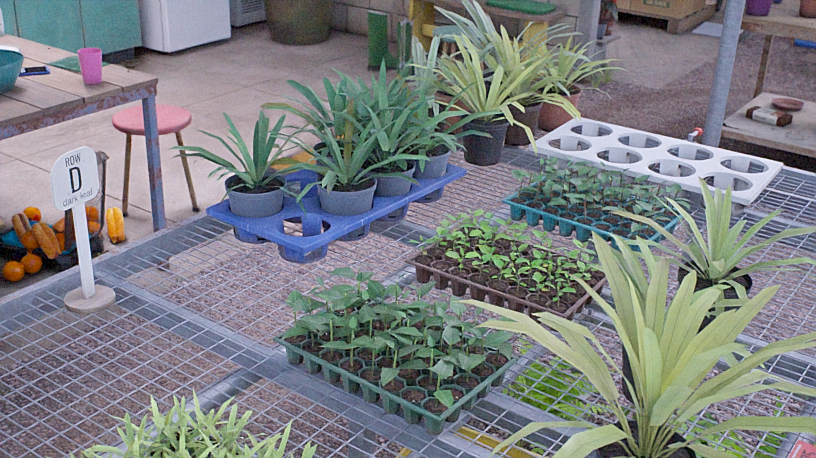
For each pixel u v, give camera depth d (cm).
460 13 629.7
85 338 314.5
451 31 515.3
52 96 305.5
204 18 629.2
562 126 256.6
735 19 262.5
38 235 347.6
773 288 127.4
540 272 185.1
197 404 136.0
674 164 236.7
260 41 661.6
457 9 630.0
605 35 616.1
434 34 510.6
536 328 120.1
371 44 596.4
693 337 130.3
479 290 180.5
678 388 106.8
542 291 177.7
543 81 248.8
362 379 149.8
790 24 431.3
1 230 383.6
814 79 618.2
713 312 141.1
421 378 151.0
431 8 631.1
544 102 267.4
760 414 287.6
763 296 126.7
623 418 127.3
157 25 611.3
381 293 162.9
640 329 122.2
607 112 544.3
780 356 169.4
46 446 264.2
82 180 168.8
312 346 158.2
